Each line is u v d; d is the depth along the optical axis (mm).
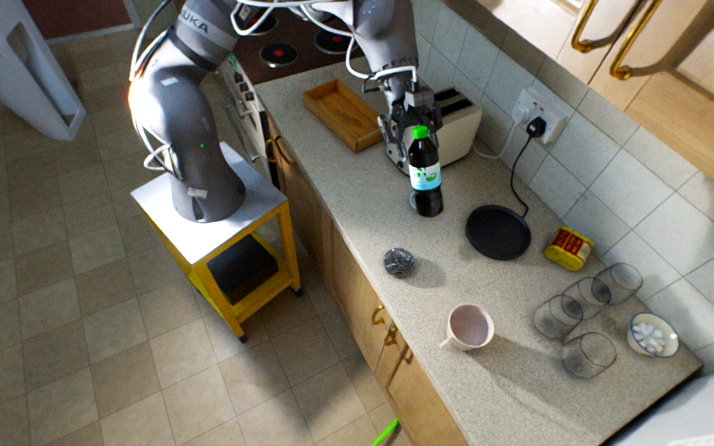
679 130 522
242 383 1723
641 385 907
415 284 1020
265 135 1677
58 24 3171
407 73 796
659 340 935
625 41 498
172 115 946
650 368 931
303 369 1771
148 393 1680
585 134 998
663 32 497
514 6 674
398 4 748
